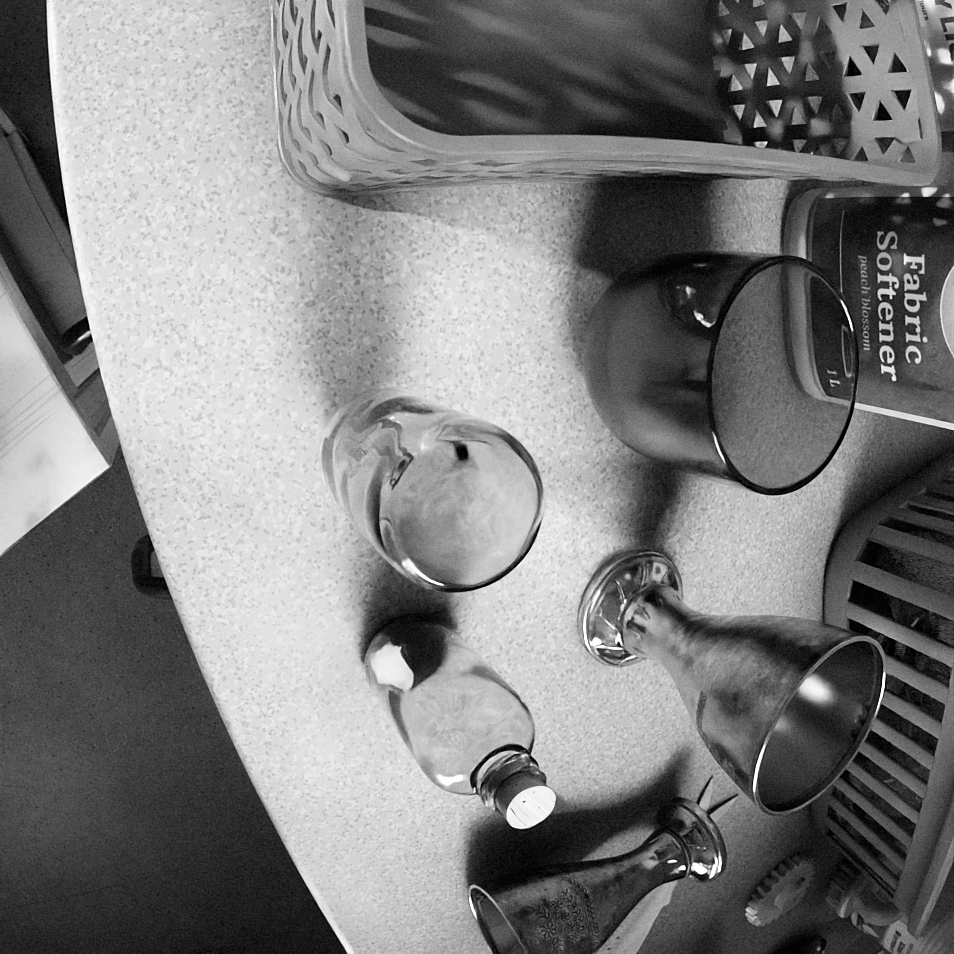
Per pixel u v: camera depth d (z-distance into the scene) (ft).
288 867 4.255
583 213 0.871
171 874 3.902
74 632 3.401
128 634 3.540
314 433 0.792
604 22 0.800
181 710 3.748
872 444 1.219
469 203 0.808
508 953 1.024
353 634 0.863
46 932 3.554
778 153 0.514
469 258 0.823
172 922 3.966
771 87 0.806
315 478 0.803
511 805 0.597
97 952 3.750
